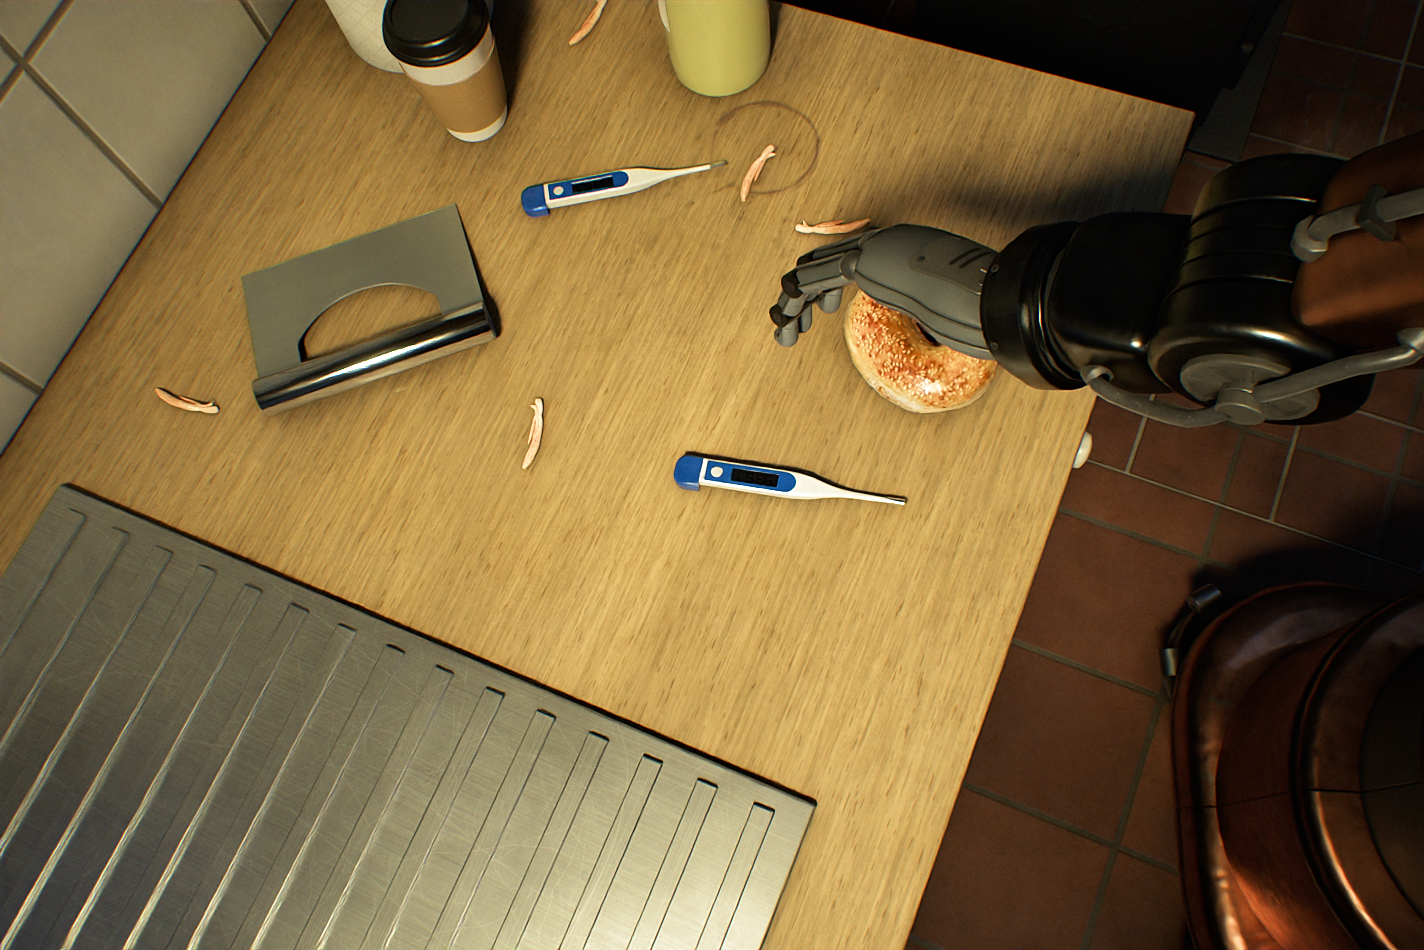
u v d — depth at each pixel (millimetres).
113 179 745
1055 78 761
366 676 659
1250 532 1545
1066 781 1460
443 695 649
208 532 708
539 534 687
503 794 625
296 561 696
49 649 679
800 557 666
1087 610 1531
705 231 747
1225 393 371
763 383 706
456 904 608
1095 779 1457
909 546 662
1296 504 1547
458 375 729
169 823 641
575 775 625
